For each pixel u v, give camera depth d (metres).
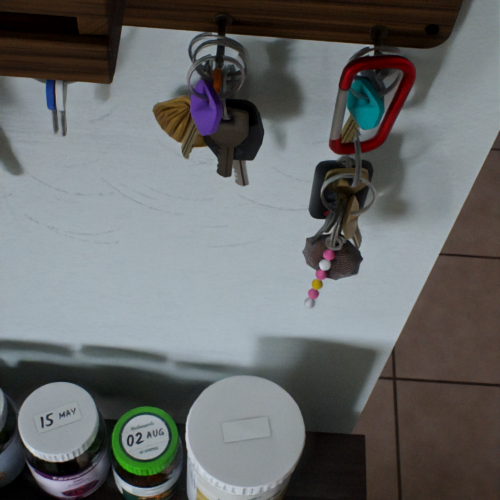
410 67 0.417
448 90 0.479
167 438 0.742
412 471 1.716
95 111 0.506
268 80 0.478
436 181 0.550
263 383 0.709
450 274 1.949
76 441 0.719
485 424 1.775
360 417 1.766
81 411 0.732
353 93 0.433
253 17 0.422
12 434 0.803
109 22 0.327
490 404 1.798
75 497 0.802
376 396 1.791
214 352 0.779
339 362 0.787
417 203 0.572
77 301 0.707
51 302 0.710
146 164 0.547
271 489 0.692
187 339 0.759
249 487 0.666
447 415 1.780
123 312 0.720
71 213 0.598
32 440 0.717
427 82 0.475
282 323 0.726
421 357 1.842
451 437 1.757
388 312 0.702
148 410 0.754
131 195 0.577
